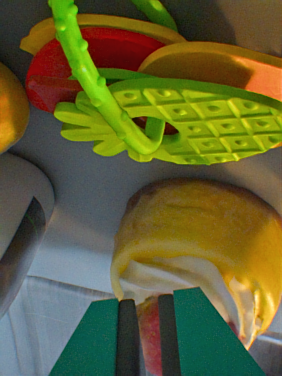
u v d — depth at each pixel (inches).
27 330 18.51
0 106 11.75
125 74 10.58
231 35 11.22
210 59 10.13
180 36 10.81
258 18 10.90
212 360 3.23
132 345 3.50
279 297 13.34
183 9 11.12
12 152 14.31
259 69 10.15
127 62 10.99
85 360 3.38
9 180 13.75
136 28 10.61
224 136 10.54
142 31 10.62
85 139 11.48
